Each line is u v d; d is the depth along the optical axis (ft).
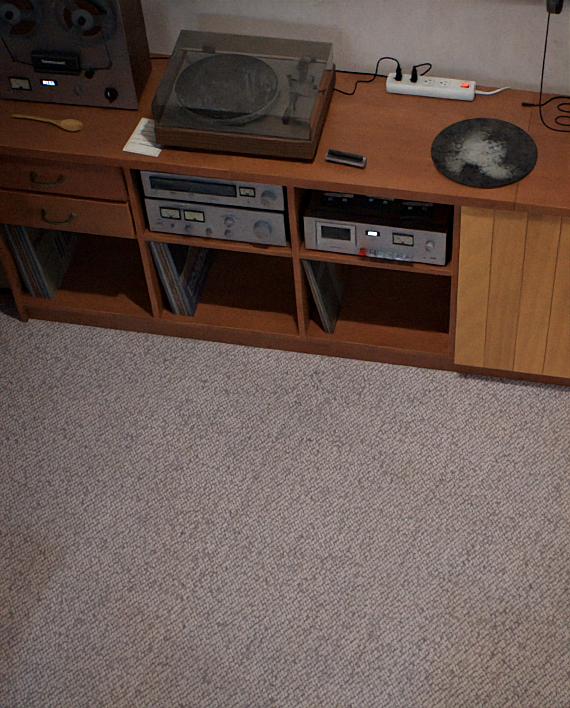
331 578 13.154
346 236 13.510
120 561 13.299
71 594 13.085
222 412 14.381
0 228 14.123
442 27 13.198
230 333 14.809
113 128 13.121
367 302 14.832
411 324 14.634
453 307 13.808
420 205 13.296
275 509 13.639
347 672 12.554
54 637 12.809
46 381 14.664
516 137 12.941
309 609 12.954
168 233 13.787
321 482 13.829
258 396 14.504
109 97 13.058
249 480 13.855
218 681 12.516
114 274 15.129
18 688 12.499
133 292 14.964
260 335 14.750
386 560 13.267
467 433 14.175
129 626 12.869
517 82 13.543
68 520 13.592
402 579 13.137
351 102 13.305
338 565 13.240
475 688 12.441
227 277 15.080
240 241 13.706
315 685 12.479
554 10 11.997
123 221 13.570
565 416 14.292
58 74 12.933
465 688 12.442
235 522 13.553
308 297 14.421
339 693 12.428
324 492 13.755
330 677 12.525
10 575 13.220
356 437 14.163
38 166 13.186
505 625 12.824
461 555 13.290
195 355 14.855
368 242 13.372
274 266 15.171
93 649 12.728
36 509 13.676
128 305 14.850
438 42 13.339
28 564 13.292
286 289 14.962
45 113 13.265
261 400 14.471
